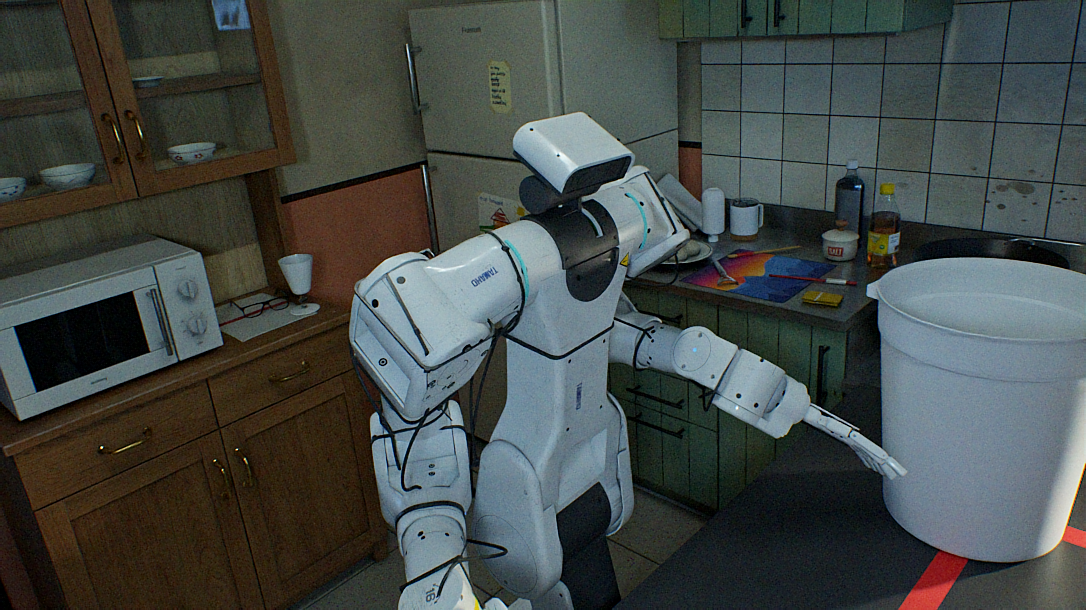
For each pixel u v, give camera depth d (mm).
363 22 2511
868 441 1107
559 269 953
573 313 1002
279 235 2249
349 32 2481
